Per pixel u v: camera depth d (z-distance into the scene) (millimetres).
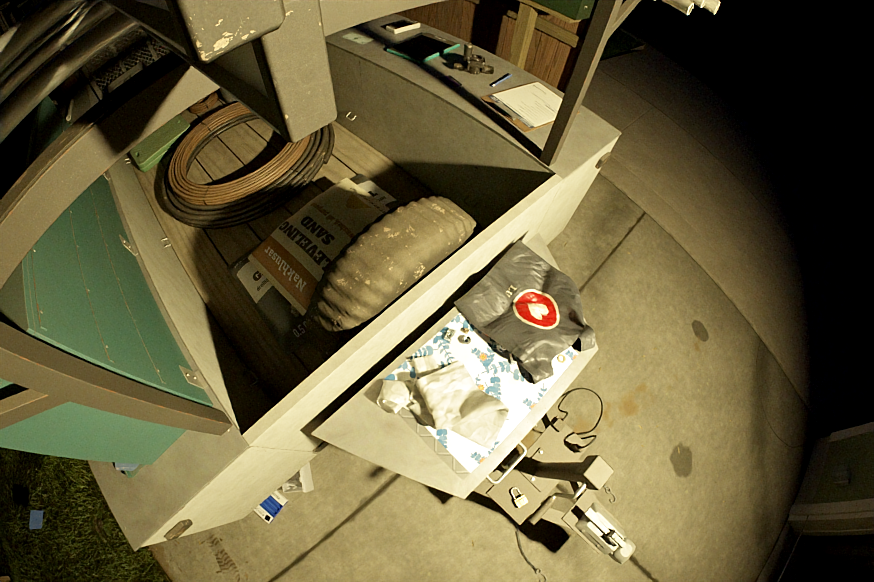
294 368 1278
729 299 1994
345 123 1700
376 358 926
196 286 1382
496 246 979
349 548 1456
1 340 179
